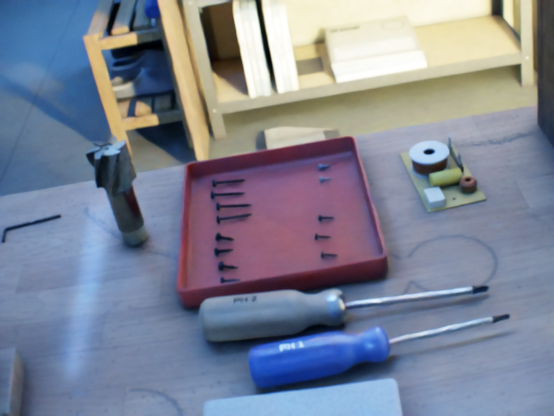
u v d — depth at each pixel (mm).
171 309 633
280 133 2360
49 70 3089
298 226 700
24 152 2545
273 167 786
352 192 732
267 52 2639
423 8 2623
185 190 740
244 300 582
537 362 532
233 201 746
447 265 633
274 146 2349
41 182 2368
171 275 670
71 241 731
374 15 2619
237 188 764
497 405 506
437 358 550
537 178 713
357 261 620
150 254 699
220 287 619
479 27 2577
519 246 638
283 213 719
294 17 2597
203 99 2478
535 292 591
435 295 589
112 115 2332
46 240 738
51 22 3561
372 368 552
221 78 2520
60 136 2602
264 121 2490
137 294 655
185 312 628
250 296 592
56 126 2668
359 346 541
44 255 718
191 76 2280
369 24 2568
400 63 2377
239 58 2628
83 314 641
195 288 619
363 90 2571
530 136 773
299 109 2524
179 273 637
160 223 737
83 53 3181
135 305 643
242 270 659
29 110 2808
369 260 620
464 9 2638
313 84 2396
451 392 522
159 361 585
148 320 625
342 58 2383
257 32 2271
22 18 3680
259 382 536
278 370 533
